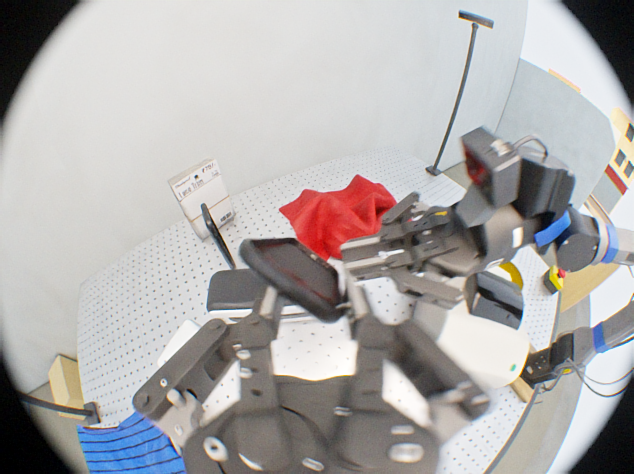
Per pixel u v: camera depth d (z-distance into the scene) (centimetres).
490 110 196.9
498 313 19.3
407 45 67.1
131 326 30.6
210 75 42.5
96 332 26.6
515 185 8.3
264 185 63.0
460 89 44.3
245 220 52.6
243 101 56.0
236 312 27.9
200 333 7.2
